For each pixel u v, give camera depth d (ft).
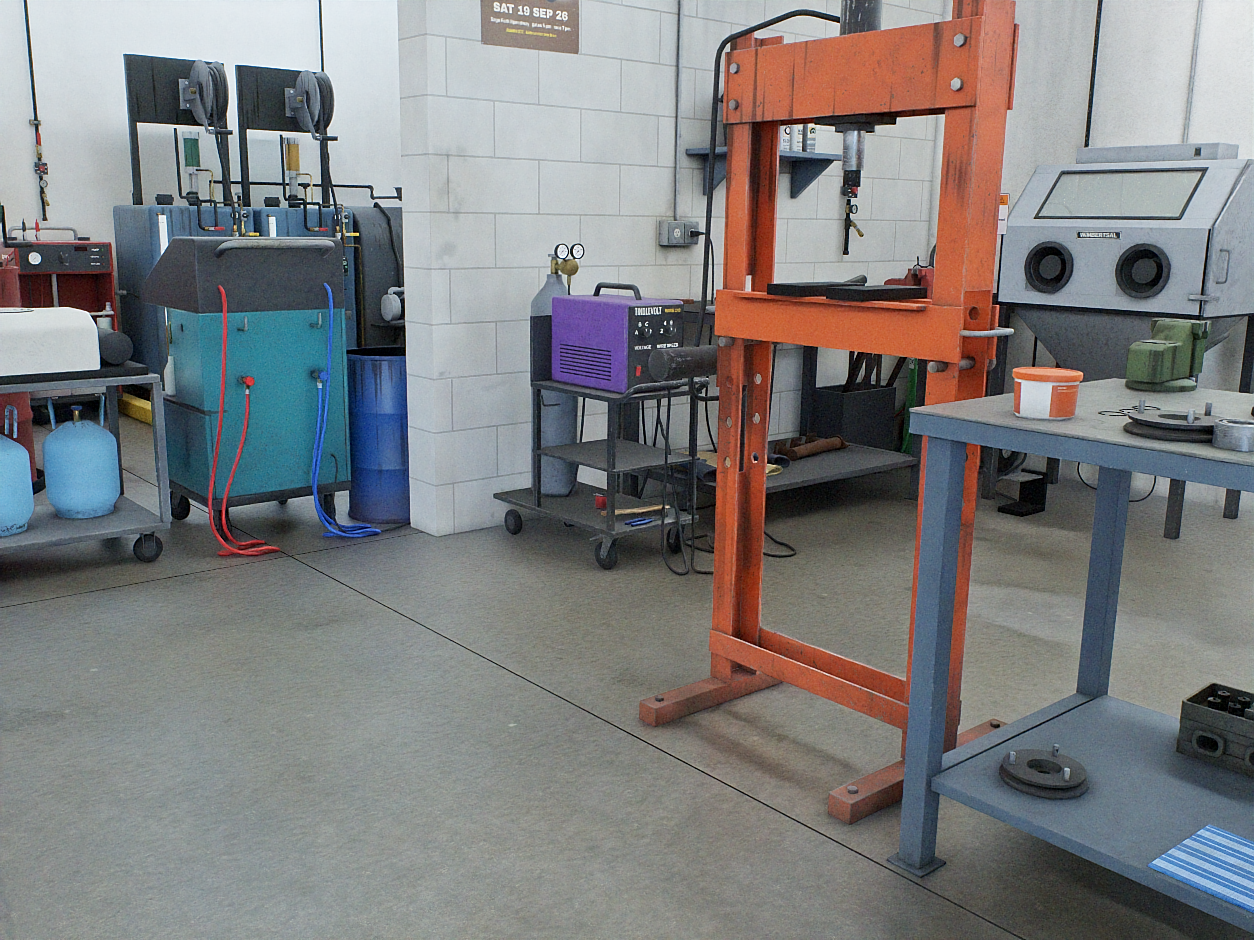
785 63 8.378
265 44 25.287
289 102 24.103
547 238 14.995
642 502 14.517
